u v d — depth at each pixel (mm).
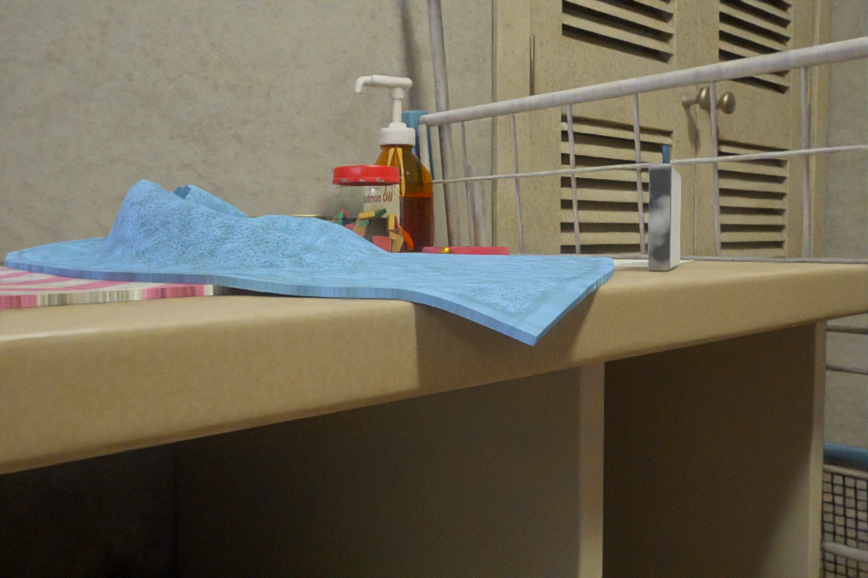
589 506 369
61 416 180
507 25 948
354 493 496
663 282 350
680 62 1237
